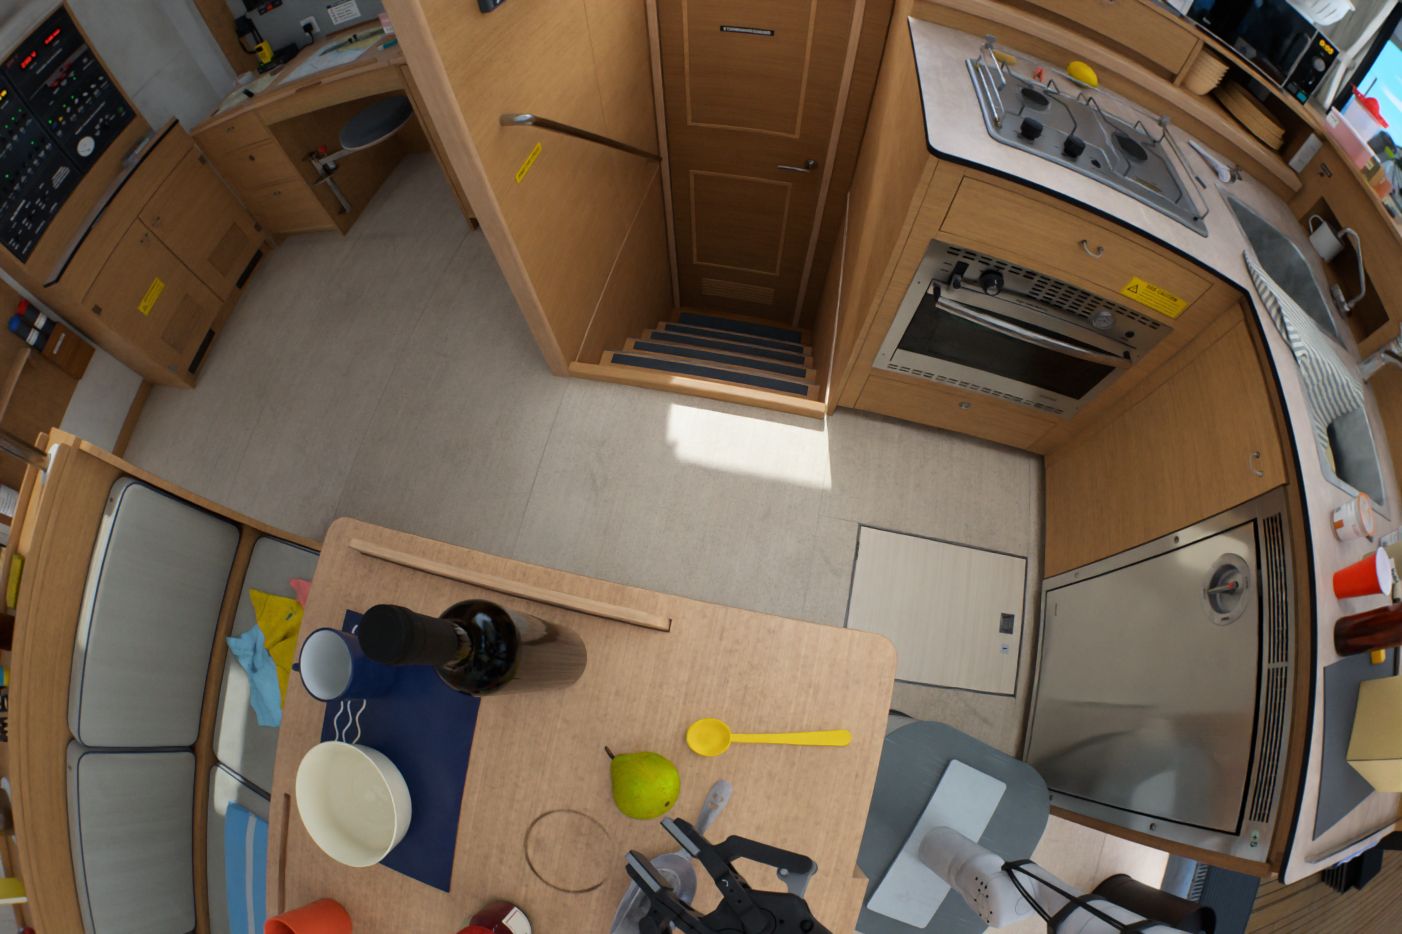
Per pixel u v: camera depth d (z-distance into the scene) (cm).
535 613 56.4
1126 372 91.8
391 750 51.2
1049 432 124.0
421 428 147.5
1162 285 66.8
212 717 81.2
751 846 29.8
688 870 47.0
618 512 139.2
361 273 168.7
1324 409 58.6
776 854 28.9
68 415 113.6
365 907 45.4
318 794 45.8
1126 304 74.8
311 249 176.0
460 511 139.7
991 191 64.8
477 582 53.2
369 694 49.2
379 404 150.6
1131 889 93.7
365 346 157.7
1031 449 134.9
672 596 56.9
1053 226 66.4
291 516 140.0
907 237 79.6
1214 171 67.6
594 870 48.2
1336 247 57.2
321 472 144.2
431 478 142.8
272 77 104.9
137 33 60.2
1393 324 41.8
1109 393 100.5
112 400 138.1
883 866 86.7
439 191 181.0
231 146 117.1
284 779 49.7
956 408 126.6
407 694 53.1
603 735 52.6
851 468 142.1
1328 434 60.7
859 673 54.2
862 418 146.5
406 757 51.0
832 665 54.5
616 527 138.0
